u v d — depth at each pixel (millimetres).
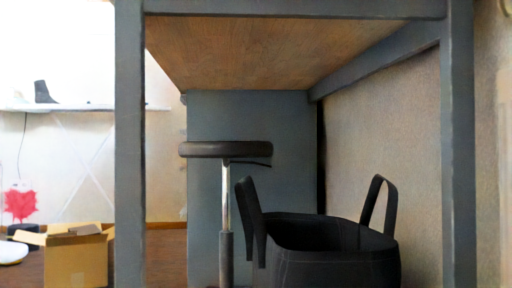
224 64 1448
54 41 3590
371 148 1491
